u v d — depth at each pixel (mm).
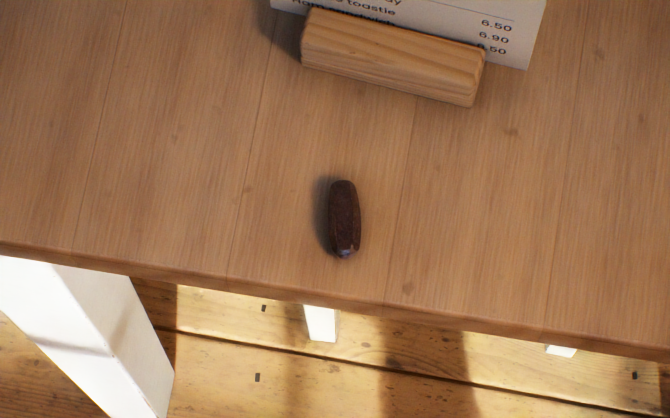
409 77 764
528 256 761
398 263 762
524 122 779
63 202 778
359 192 773
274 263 765
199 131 785
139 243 770
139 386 1298
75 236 773
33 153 785
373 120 783
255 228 770
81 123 789
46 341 1133
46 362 1529
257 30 798
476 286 758
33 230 775
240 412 1507
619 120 778
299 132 783
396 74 765
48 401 1518
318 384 1512
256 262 765
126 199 777
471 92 761
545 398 1508
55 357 1199
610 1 795
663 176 769
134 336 1229
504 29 733
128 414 1456
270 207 773
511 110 781
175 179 779
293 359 1520
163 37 800
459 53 756
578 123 778
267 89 790
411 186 773
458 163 775
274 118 785
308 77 790
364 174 775
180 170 780
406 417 1500
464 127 780
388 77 772
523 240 763
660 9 793
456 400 1503
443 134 779
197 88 791
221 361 1522
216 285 779
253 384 1515
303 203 773
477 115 781
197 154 782
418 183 773
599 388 1500
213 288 787
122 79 794
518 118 780
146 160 782
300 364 1518
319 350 1521
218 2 804
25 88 795
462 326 771
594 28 791
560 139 776
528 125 779
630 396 1497
